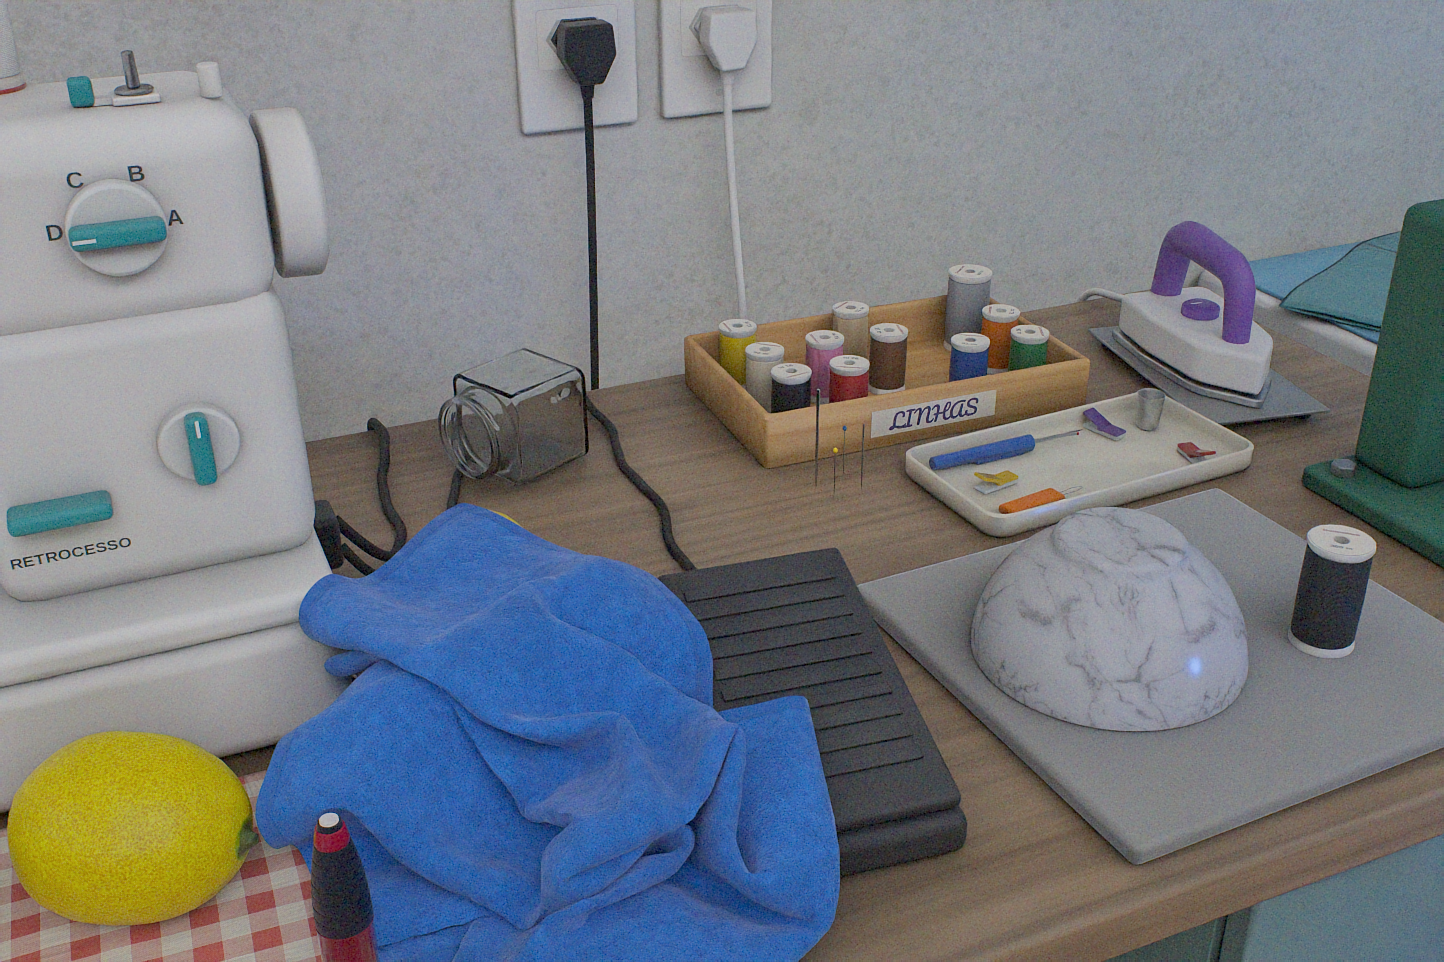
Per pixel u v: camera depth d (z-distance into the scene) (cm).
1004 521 84.4
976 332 107.0
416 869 57.9
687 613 65.8
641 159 103.9
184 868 55.4
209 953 57.3
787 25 104.1
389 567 68.8
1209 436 95.3
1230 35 120.0
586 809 56.4
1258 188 128.1
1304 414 97.6
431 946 57.2
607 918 56.5
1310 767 65.2
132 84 58.9
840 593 68.7
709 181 106.7
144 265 58.6
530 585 63.7
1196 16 117.9
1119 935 59.8
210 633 63.4
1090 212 121.8
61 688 61.9
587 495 90.2
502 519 71.8
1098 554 68.6
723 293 111.1
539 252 103.7
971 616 76.0
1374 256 128.2
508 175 100.5
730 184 104.7
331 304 99.3
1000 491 89.7
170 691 63.8
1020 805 64.7
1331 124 128.4
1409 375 85.0
